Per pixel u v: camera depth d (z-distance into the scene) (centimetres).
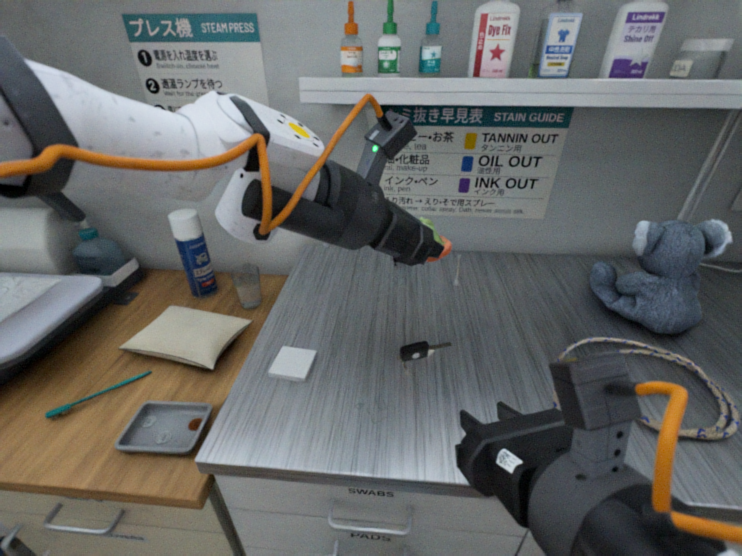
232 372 72.1
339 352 62.7
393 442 48.5
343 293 77.6
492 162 82.5
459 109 77.3
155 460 56.8
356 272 84.8
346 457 46.7
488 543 55.1
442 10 68.9
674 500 21.7
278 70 76.7
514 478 28.0
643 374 58.5
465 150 81.6
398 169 85.2
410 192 87.8
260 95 79.3
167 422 62.1
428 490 45.2
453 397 54.7
